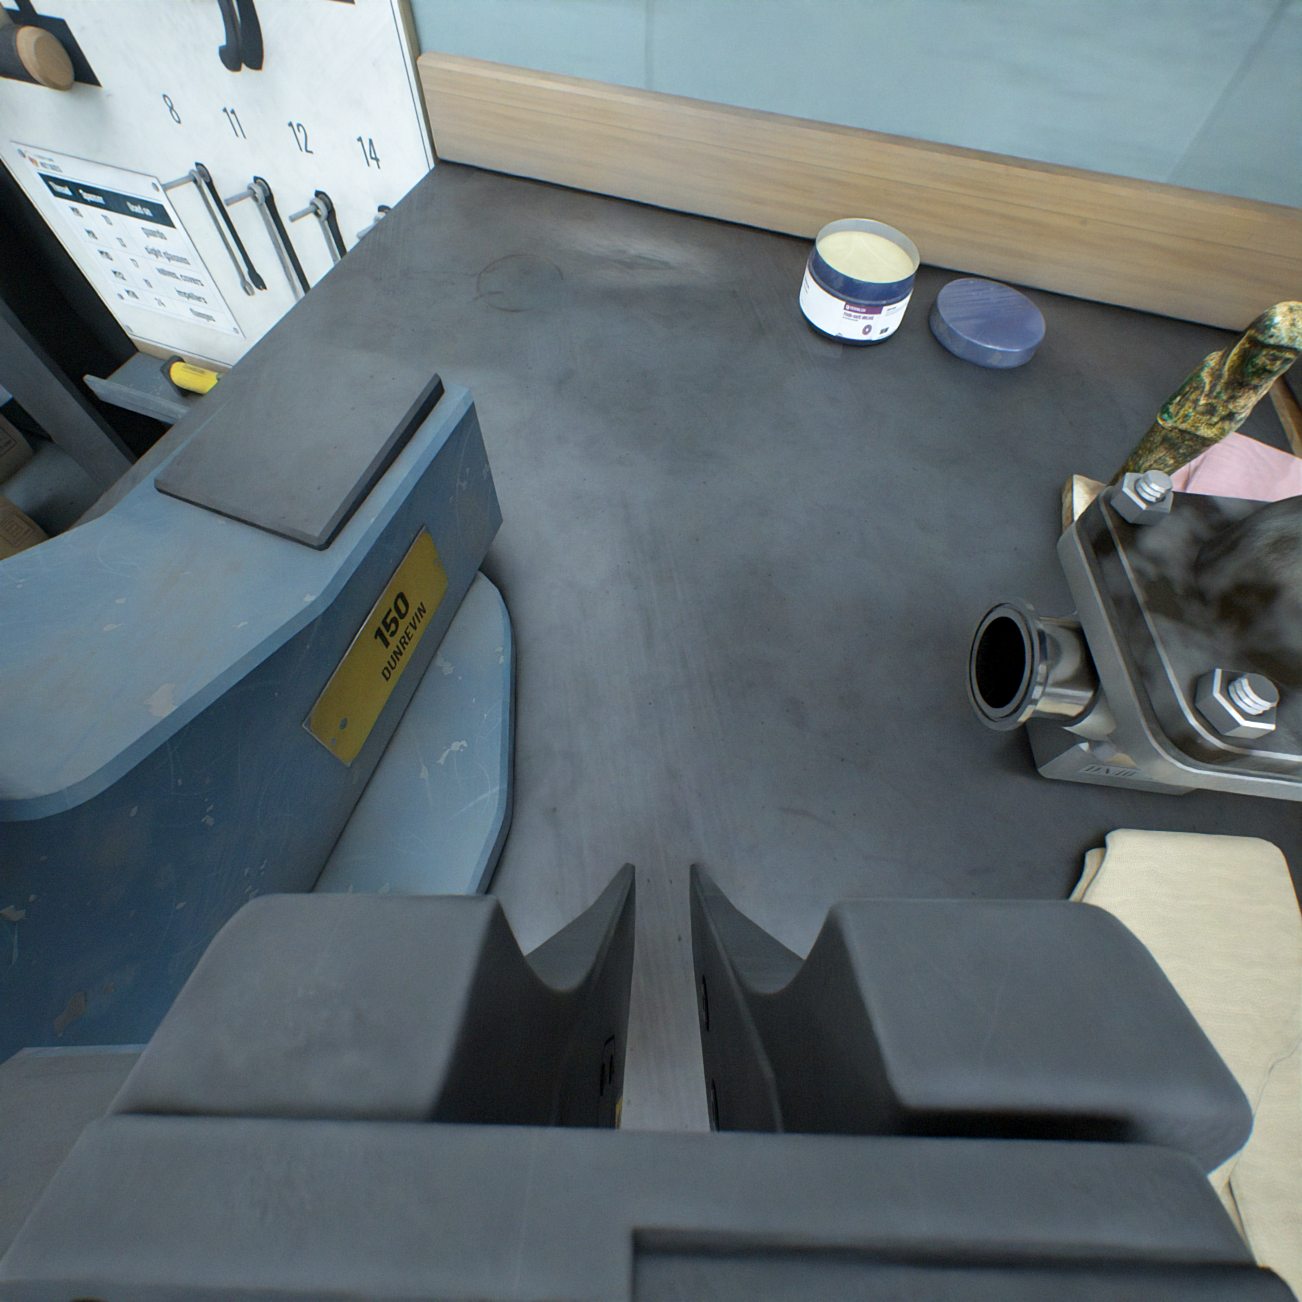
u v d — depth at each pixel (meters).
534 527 0.334
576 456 0.364
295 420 0.222
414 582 0.233
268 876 0.190
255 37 0.558
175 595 0.177
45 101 0.699
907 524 0.341
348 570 0.195
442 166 0.555
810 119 0.453
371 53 0.532
